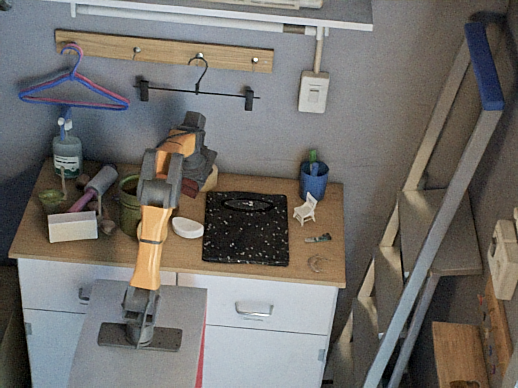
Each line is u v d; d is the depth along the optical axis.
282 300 2.517
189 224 2.566
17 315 2.979
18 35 2.548
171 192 2.150
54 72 2.617
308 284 2.476
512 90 2.301
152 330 2.240
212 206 2.643
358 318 2.925
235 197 2.682
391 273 2.749
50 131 2.745
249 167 2.793
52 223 2.458
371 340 2.847
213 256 2.484
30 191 2.892
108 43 2.534
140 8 2.257
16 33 2.544
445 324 2.407
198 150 2.411
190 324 2.319
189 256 2.502
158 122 2.706
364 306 2.963
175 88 2.630
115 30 2.524
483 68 2.189
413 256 2.475
